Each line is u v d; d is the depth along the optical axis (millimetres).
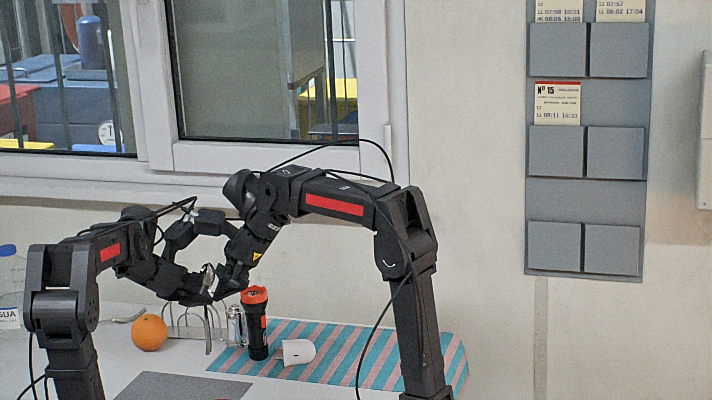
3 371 2015
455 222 2044
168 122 2152
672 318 1971
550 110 1906
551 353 2072
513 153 1962
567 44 1849
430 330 1507
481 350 2118
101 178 2273
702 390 2000
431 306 1507
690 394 2010
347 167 2059
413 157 2027
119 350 2081
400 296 1491
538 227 1977
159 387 1916
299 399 1853
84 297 1318
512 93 1925
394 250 1451
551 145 1917
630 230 1923
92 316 1342
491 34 1902
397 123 2020
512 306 2065
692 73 1815
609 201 1931
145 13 2085
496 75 1924
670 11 1793
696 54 1803
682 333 1975
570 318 2035
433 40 1939
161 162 2187
